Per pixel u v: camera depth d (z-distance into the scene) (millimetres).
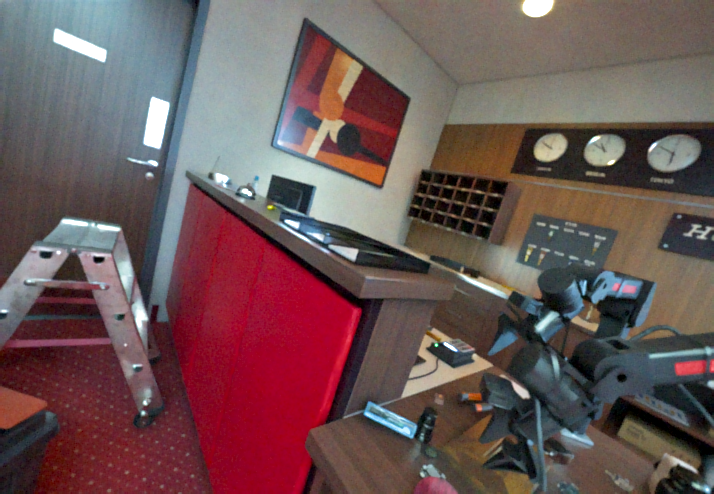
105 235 1192
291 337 681
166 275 1939
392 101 2619
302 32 1955
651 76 1930
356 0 2140
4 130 1370
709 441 1308
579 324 1731
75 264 1694
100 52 1485
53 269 932
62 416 1152
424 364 933
